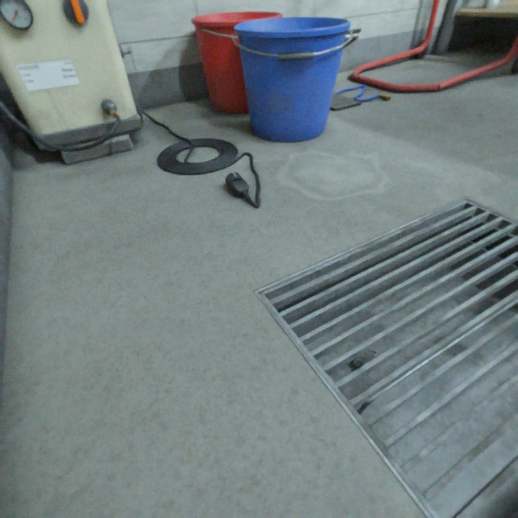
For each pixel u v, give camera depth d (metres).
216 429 0.327
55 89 0.732
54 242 0.578
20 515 0.281
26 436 0.329
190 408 0.345
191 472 0.299
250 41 0.741
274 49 0.720
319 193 0.672
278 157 0.812
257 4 1.151
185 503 0.282
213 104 1.113
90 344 0.411
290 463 0.302
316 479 0.292
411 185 0.684
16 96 0.714
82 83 0.750
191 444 0.318
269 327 0.421
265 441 0.317
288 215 0.615
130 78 1.087
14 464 0.311
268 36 0.701
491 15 1.443
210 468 0.301
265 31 0.700
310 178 0.723
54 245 0.571
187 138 0.896
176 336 0.416
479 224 0.620
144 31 1.033
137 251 0.550
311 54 0.701
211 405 0.346
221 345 0.403
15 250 0.564
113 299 0.468
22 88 0.704
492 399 0.342
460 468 0.296
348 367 0.529
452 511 0.385
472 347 0.390
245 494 0.285
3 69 0.678
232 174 0.671
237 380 0.367
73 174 0.784
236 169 0.770
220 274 0.500
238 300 0.459
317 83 0.779
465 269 0.496
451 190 0.662
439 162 0.760
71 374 0.380
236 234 0.576
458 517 0.271
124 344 0.409
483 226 0.570
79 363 0.390
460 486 0.402
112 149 0.855
